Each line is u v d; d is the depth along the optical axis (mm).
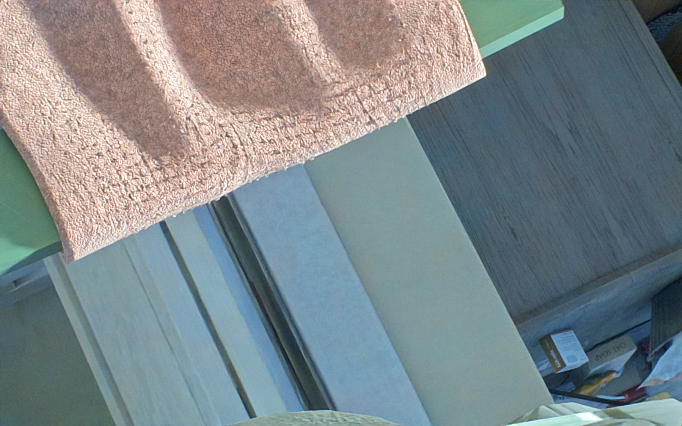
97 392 2681
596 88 2438
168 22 994
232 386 1528
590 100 2431
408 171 1998
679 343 2500
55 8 990
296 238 1942
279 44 983
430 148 2391
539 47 2453
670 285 2480
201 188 968
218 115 978
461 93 2422
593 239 2363
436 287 1954
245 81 986
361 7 986
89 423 2664
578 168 2396
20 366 2686
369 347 1906
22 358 2690
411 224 1977
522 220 2365
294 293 1921
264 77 984
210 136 970
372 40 982
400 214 1980
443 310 1946
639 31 2471
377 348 1906
